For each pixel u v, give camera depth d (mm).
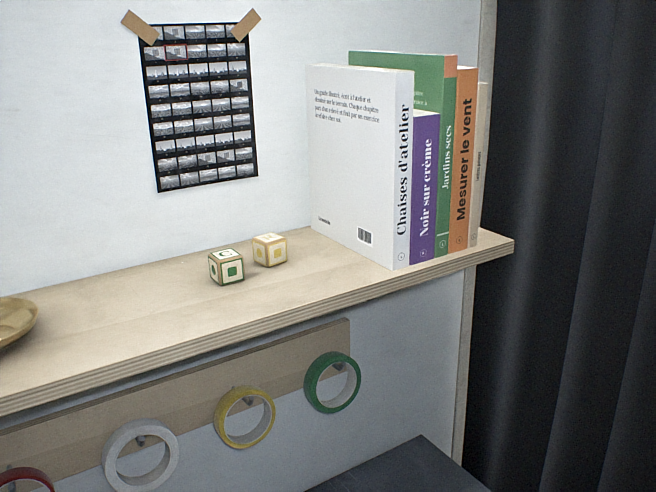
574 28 808
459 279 1149
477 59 1001
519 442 1079
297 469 1063
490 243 810
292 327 957
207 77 754
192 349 588
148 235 776
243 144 809
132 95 711
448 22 943
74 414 766
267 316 627
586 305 888
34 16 628
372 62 787
